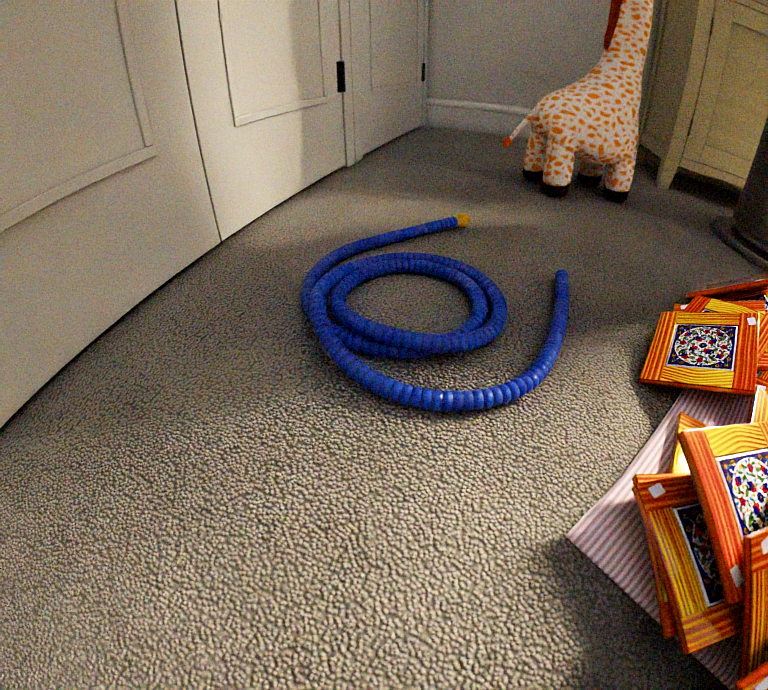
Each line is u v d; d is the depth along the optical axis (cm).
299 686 15.6
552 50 99.2
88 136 29.2
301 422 29.7
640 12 45.3
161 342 37.7
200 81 39.6
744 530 14.6
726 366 25.4
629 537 20.1
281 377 33.5
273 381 33.2
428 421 29.5
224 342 37.4
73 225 31.2
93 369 34.7
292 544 22.2
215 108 43.8
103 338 38.7
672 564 15.8
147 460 26.7
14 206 24.6
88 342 36.5
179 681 15.2
